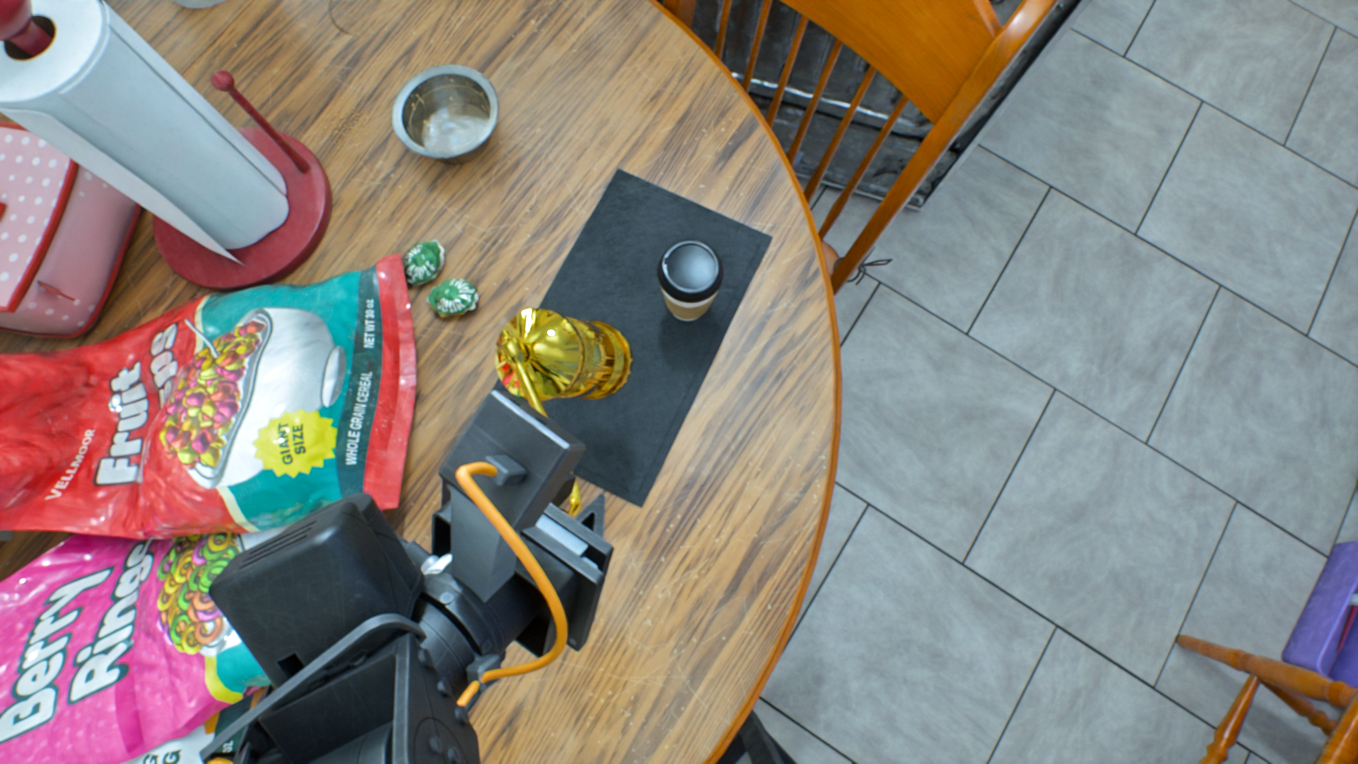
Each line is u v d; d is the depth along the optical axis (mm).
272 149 794
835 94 1315
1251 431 1515
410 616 285
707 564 706
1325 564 1440
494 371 753
